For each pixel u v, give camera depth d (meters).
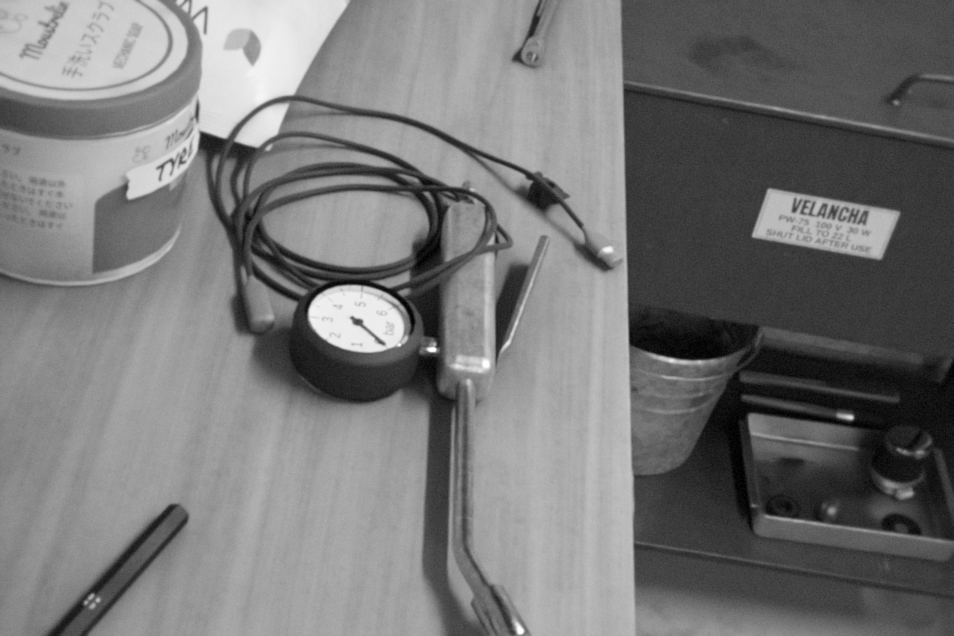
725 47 1.922
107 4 0.830
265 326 0.822
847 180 1.894
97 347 0.799
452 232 0.874
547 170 0.984
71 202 0.792
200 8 0.958
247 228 0.878
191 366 0.800
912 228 1.931
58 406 0.764
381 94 1.017
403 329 0.811
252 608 0.693
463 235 0.872
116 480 0.735
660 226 1.950
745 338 2.364
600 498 0.779
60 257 0.814
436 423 0.799
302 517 0.737
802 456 2.511
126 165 0.790
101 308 0.821
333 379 0.789
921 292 1.990
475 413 0.809
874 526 2.419
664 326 2.510
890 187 1.896
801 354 2.834
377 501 0.752
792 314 2.023
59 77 0.772
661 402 2.301
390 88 1.024
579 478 0.787
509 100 1.037
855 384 2.645
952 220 1.921
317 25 1.018
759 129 1.857
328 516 0.740
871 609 2.536
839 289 1.995
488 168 0.975
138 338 0.809
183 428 0.767
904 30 2.034
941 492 2.451
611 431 0.816
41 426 0.752
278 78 0.962
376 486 0.759
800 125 1.850
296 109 0.988
